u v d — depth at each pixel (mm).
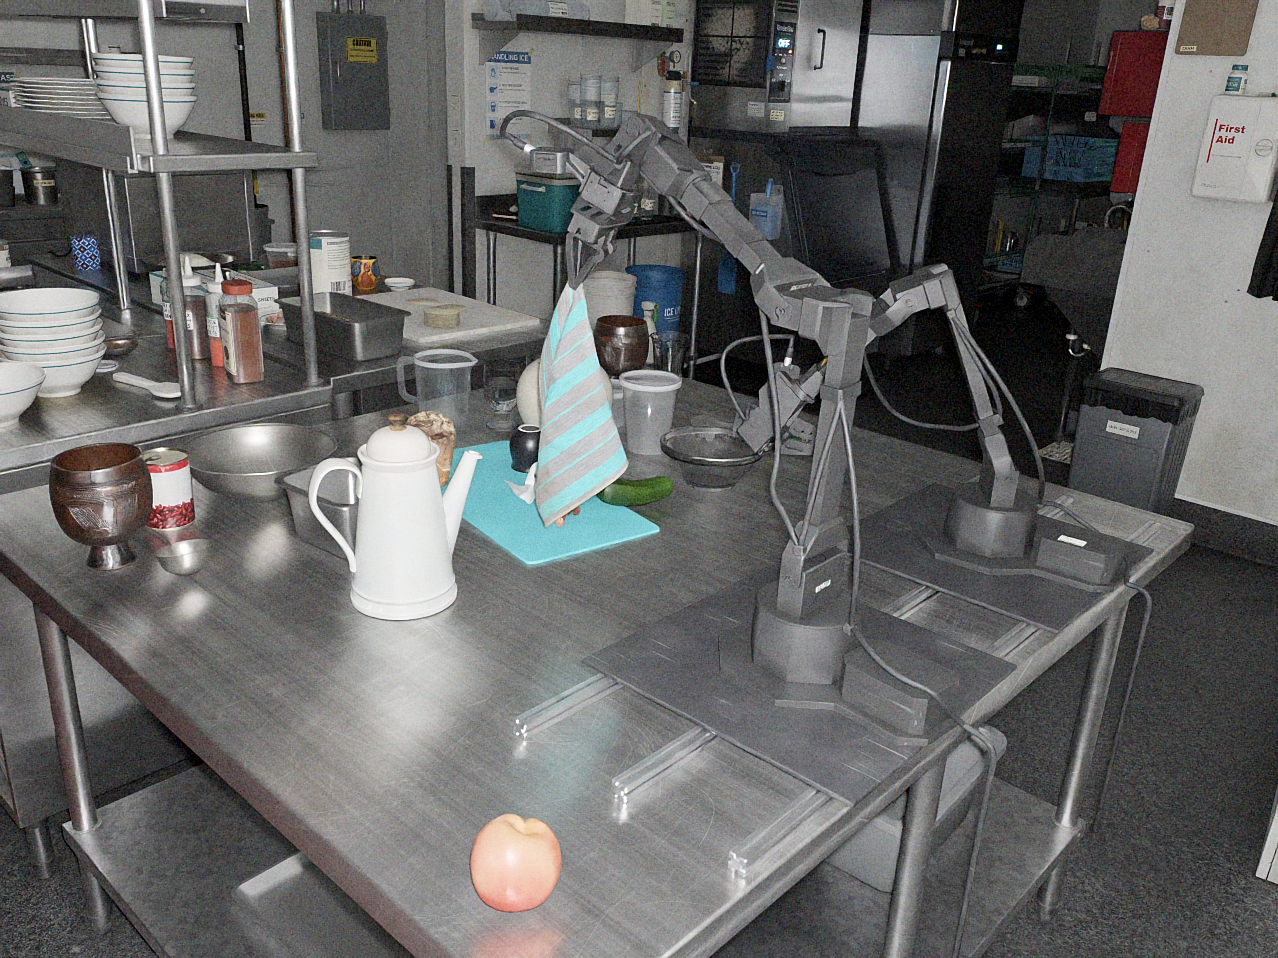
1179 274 3807
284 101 5706
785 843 1030
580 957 889
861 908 1813
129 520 1463
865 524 1713
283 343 2544
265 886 1787
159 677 1251
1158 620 3379
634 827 1044
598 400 1396
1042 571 1558
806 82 5329
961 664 1315
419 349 2551
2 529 1606
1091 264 4035
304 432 1872
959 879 1891
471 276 4758
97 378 2210
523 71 4658
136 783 2401
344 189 6178
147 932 1699
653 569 1583
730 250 1201
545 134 4848
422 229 6646
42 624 1749
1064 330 7369
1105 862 2307
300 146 2065
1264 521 3802
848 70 5561
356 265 3134
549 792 1088
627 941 908
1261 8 3455
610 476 1418
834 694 1220
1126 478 3815
